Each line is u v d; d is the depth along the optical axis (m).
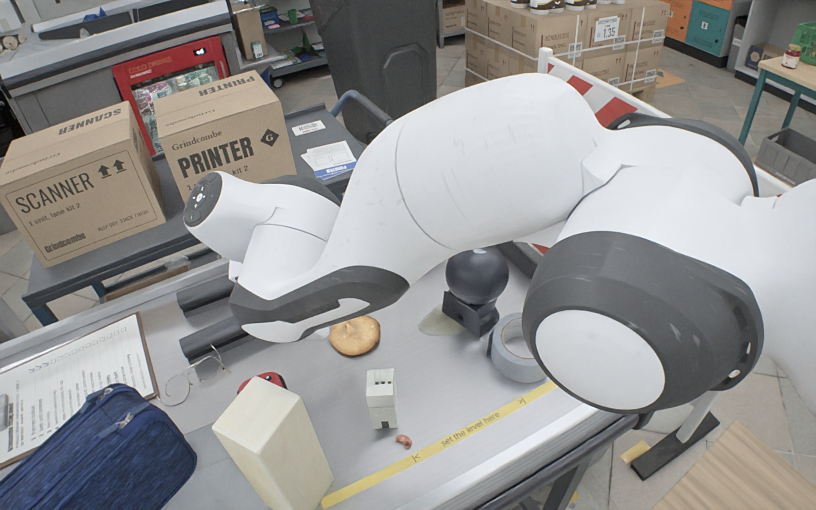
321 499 0.625
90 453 0.512
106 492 0.518
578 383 0.234
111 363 0.804
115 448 0.527
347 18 2.435
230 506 0.621
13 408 0.732
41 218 0.909
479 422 0.706
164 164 1.272
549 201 0.270
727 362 0.206
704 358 0.200
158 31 2.449
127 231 1.029
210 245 0.546
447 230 0.318
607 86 1.279
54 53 2.251
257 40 2.965
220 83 1.148
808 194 0.207
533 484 0.659
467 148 0.276
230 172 1.076
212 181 0.520
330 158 1.216
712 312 0.197
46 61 2.244
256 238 0.514
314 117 1.410
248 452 0.473
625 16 2.838
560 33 2.701
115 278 2.286
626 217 0.231
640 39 3.013
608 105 1.298
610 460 1.496
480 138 0.270
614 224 0.231
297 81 4.019
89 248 1.003
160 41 2.480
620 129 0.310
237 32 2.989
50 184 0.882
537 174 0.261
